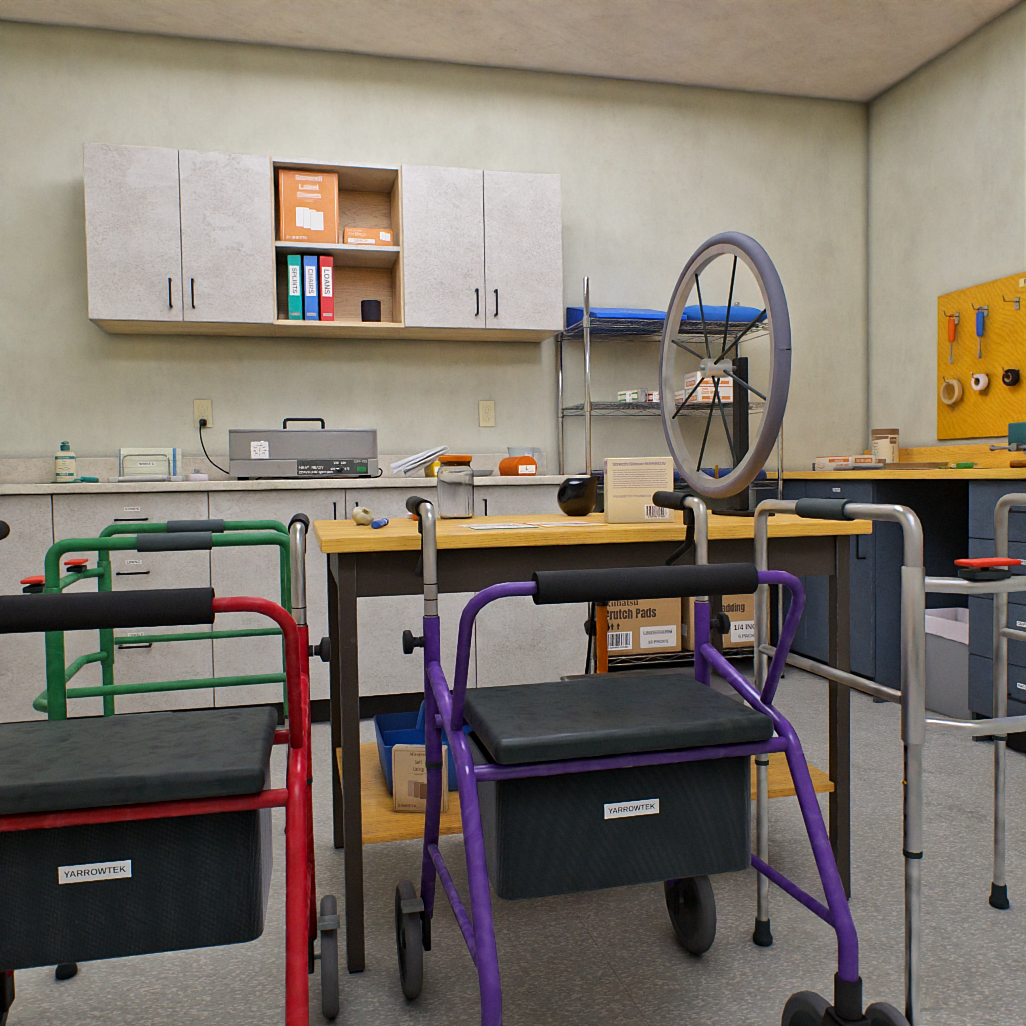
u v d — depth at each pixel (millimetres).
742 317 3788
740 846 1256
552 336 3794
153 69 3543
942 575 3451
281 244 3388
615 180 4018
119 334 3546
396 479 3199
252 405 3676
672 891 1649
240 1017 1476
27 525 2941
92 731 1202
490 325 3569
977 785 2500
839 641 1813
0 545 2924
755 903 1838
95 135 3501
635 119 4031
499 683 3344
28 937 1032
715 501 4189
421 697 3349
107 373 3540
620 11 3418
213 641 3094
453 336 3751
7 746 1140
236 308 3336
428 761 1401
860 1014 1119
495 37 3605
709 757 1213
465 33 3569
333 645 2122
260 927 1094
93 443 3537
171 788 1020
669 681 1437
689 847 1237
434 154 3820
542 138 3931
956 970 1581
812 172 4251
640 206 4050
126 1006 1513
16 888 1028
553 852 1190
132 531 2110
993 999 1493
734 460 1965
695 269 2114
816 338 4286
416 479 3216
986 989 1522
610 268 4026
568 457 4009
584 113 3973
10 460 3429
